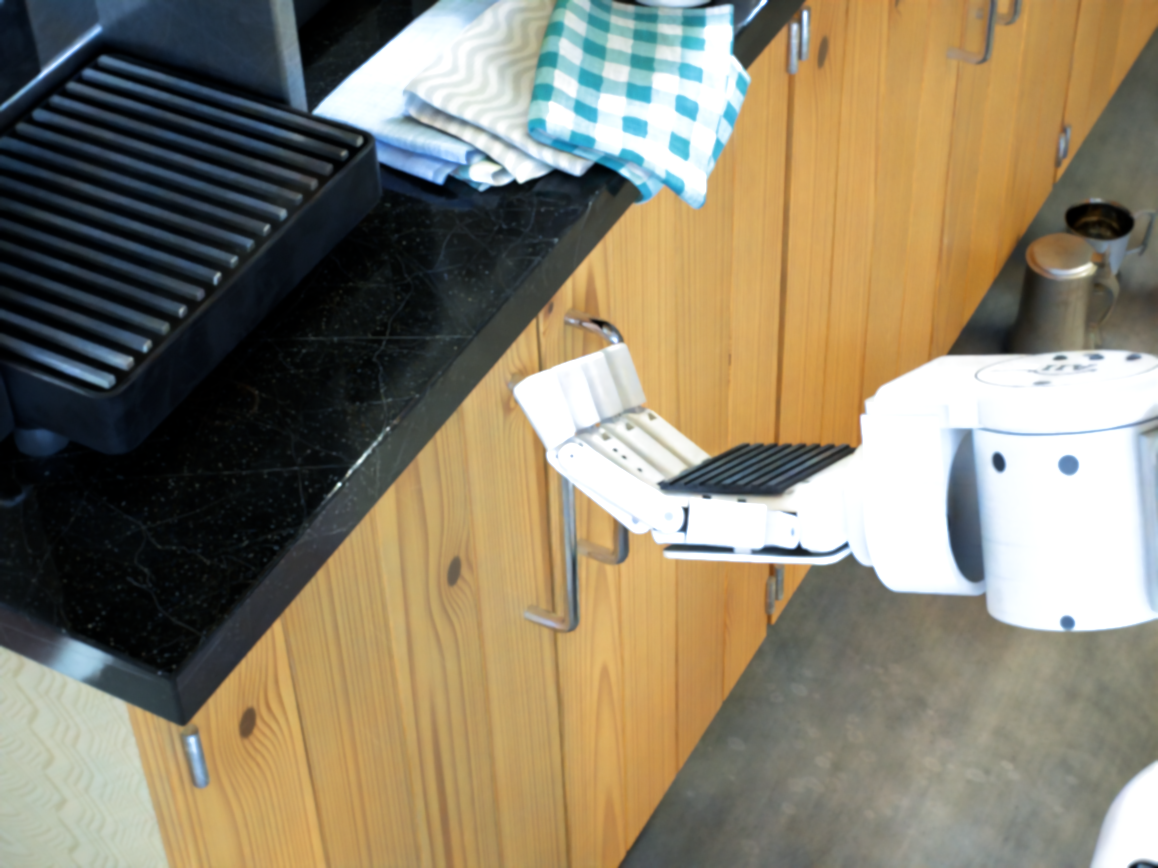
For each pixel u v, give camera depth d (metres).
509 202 1.377
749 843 2.112
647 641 1.836
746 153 1.680
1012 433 0.839
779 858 2.099
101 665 1.127
